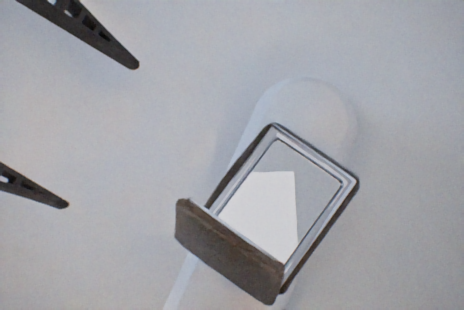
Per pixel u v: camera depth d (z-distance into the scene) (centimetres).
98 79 84.5
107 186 82.3
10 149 82.8
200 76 84.8
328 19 86.4
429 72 85.5
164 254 81.1
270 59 85.4
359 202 82.6
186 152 83.2
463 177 83.4
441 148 84.0
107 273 80.6
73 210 81.7
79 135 83.2
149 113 83.9
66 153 82.8
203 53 85.3
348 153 80.6
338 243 81.8
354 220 82.3
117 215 81.7
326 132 79.4
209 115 84.0
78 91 84.1
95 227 81.4
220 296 75.9
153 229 81.5
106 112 83.8
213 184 82.6
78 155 82.8
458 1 87.2
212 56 85.3
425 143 84.0
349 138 80.3
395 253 81.7
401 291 81.0
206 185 82.6
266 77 85.0
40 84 84.2
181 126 83.7
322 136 79.3
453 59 85.9
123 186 82.3
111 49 70.7
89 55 84.9
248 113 84.2
